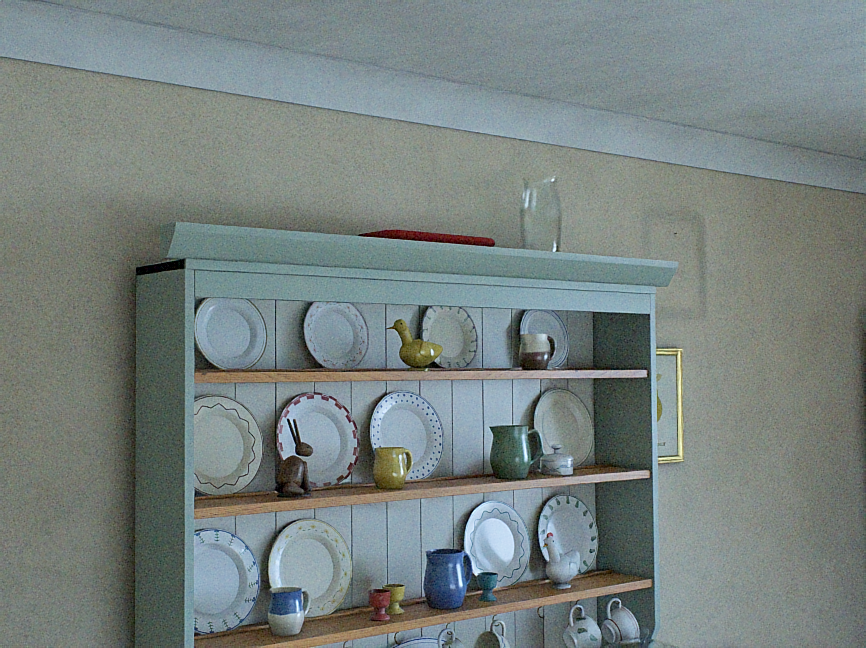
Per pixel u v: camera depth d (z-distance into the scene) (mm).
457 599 2596
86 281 2301
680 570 3360
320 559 2557
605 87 2866
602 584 2884
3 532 2184
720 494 3485
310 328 2554
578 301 2822
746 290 3601
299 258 2319
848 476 3902
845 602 3862
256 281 2276
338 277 2395
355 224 2705
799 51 2558
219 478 2394
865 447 3971
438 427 2760
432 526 2769
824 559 3799
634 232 3295
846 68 2706
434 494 2537
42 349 2242
